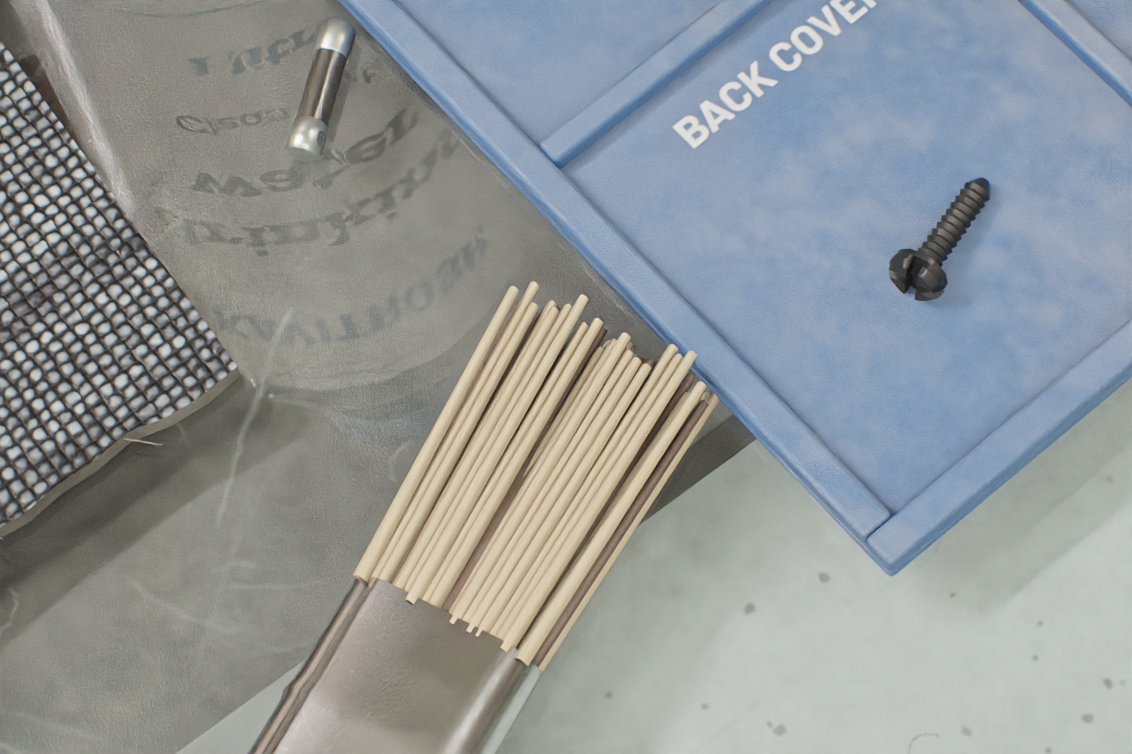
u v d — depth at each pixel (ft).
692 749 1.381
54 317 1.432
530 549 1.341
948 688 1.381
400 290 1.473
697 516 1.421
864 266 1.412
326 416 1.452
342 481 1.439
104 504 1.444
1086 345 1.389
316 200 1.494
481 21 1.476
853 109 1.442
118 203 1.452
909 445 1.379
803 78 1.450
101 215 1.450
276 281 1.480
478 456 1.364
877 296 1.406
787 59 1.454
